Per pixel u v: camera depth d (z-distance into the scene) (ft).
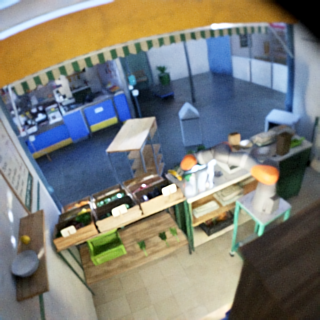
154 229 9.548
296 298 1.305
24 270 3.982
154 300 8.046
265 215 5.870
